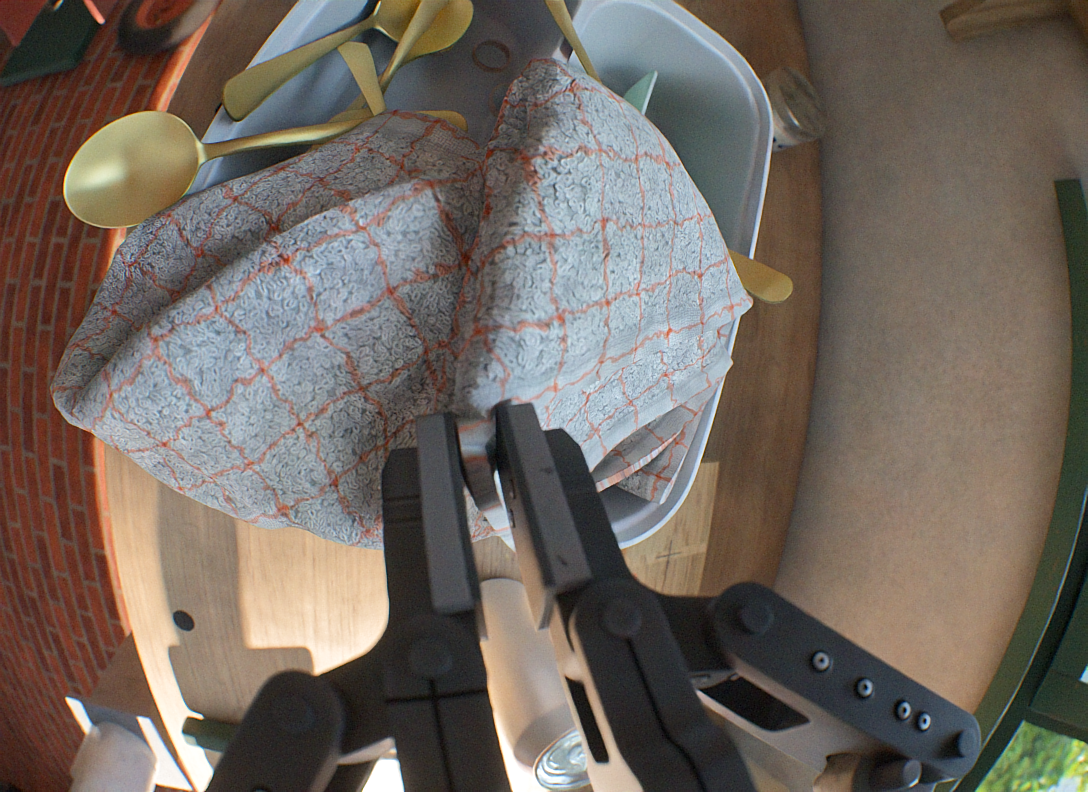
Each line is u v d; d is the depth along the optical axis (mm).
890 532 339
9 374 557
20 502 578
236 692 226
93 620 694
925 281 327
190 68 179
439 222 86
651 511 173
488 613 259
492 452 91
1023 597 194
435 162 97
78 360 66
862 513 373
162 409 67
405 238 84
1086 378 159
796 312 426
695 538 365
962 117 258
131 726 221
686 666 51
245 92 90
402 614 53
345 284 81
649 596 54
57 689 552
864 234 393
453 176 88
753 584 56
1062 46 111
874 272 383
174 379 66
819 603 397
